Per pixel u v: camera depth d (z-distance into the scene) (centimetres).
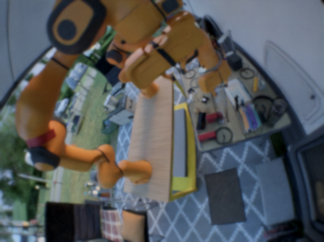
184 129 130.3
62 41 11.6
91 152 49.4
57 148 29.7
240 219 76.5
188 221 104.5
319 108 21.6
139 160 89.0
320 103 20.2
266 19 30.9
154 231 118.5
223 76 46.9
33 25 67.0
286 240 30.9
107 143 263.7
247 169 94.2
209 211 98.0
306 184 34.8
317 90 20.2
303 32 16.2
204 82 44.6
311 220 22.5
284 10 18.2
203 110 77.8
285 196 50.4
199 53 40.8
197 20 88.5
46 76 20.0
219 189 102.5
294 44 23.6
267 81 58.6
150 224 126.2
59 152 30.3
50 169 26.6
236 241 67.5
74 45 12.7
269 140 89.6
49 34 10.1
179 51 21.9
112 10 11.7
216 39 148.8
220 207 93.4
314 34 12.3
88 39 13.3
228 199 92.6
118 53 51.9
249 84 62.9
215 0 63.8
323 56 12.8
